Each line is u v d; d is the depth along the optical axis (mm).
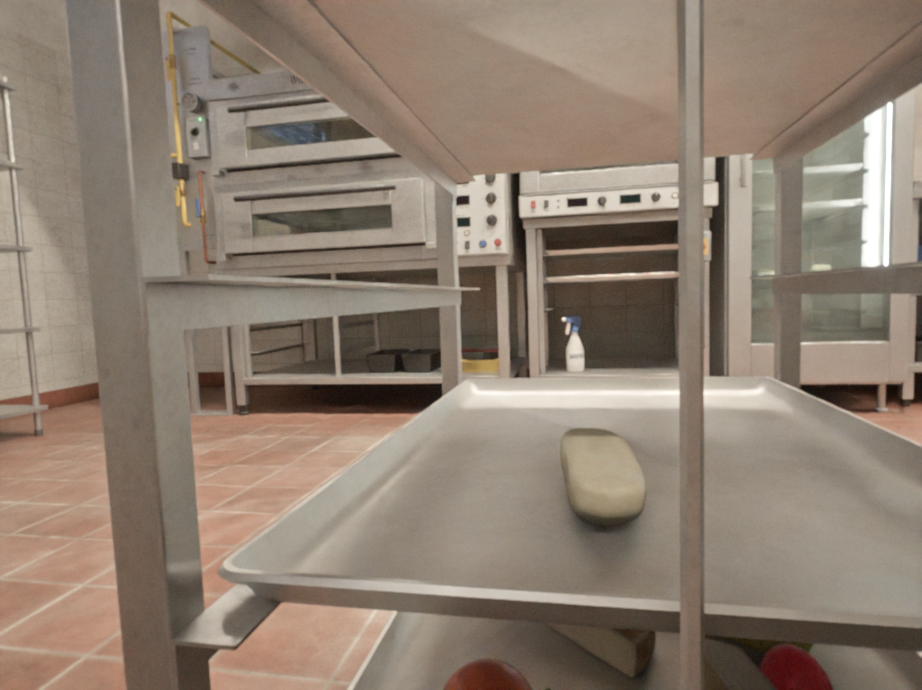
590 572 289
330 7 327
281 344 3768
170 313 247
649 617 229
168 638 246
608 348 3357
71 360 3394
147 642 248
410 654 478
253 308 309
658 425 597
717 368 2624
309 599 261
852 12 356
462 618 529
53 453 2223
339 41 365
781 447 499
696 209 191
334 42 366
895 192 2259
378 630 949
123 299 236
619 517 326
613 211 2466
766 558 297
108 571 1200
